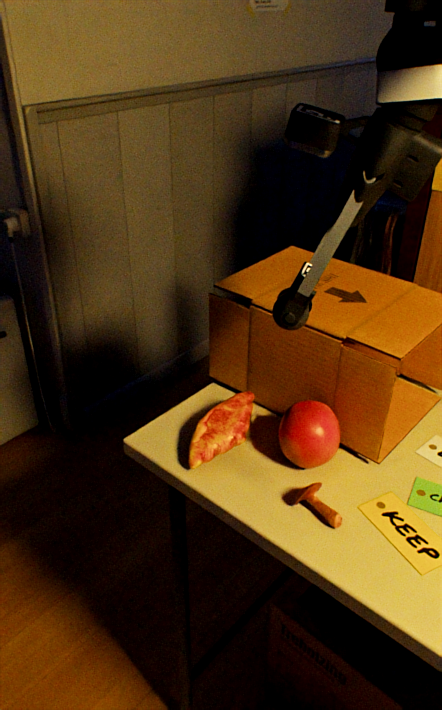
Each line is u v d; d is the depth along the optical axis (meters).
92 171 1.611
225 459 0.739
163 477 0.737
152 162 1.762
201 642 1.310
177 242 1.974
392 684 0.938
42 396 1.832
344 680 0.996
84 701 1.199
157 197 1.830
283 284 0.803
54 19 1.376
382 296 0.773
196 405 0.834
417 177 0.510
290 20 2.018
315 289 0.791
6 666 1.260
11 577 1.450
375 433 0.703
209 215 2.048
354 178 0.519
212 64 1.820
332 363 0.705
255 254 2.348
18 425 1.861
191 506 1.653
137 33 1.575
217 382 0.883
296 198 2.424
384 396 0.672
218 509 0.679
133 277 1.878
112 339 1.909
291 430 0.692
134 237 1.818
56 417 1.966
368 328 0.700
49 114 1.449
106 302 1.829
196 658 1.278
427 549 0.620
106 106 1.565
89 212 1.653
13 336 1.723
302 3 2.033
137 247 1.843
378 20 2.428
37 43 1.366
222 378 0.859
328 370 0.714
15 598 1.400
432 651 0.530
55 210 1.566
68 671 1.252
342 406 0.722
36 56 1.376
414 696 0.922
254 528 0.647
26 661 1.269
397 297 0.772
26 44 1.348
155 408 2.037
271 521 0.653
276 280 0.813
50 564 1.483
